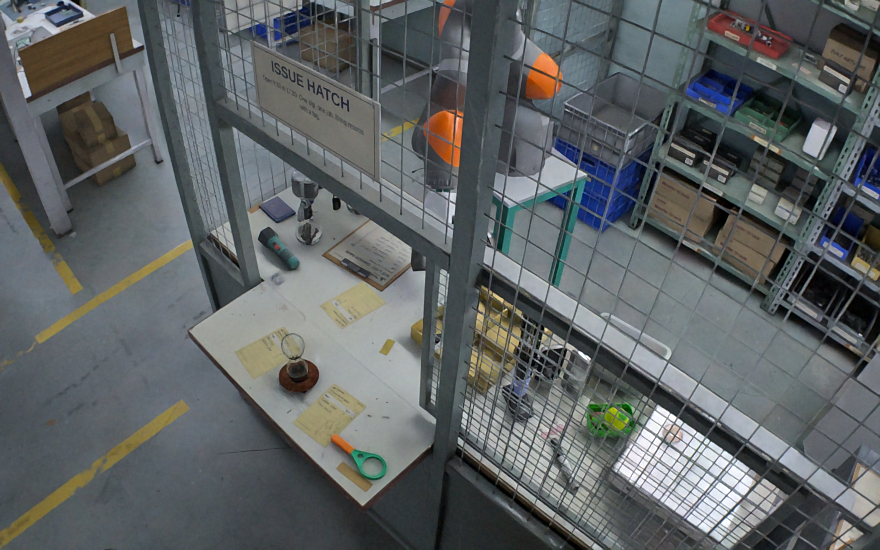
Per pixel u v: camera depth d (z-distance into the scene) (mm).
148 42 1383
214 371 2588
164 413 2420
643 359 883
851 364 2814
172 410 2434
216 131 1352
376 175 1027
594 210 3318
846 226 2718
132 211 3278
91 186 3424
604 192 3206
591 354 945
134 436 2330
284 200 1986
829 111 2659
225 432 2389
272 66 1072
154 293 2869
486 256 1010
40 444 2244
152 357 2609
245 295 1695
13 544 1927
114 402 2430
